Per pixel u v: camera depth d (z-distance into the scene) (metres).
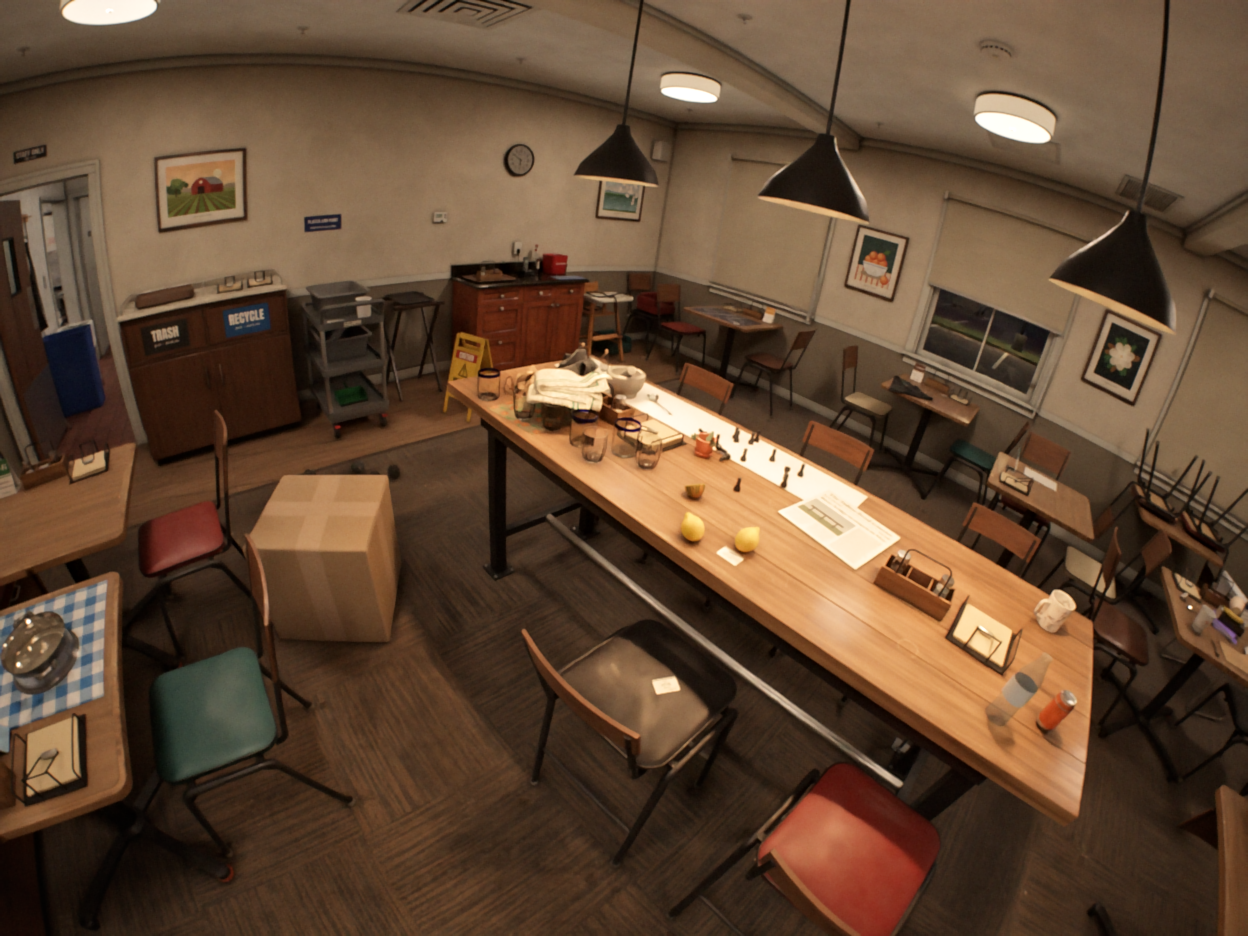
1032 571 2.866
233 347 2.640
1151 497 2.409
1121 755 1.503
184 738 0.889
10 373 1.803
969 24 1.168
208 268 2.658
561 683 0.876
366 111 2.912
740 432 1.906
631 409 1.808
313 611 1.705
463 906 1.060
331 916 0.924
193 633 1.627
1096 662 2.080
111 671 0.734
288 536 1.591
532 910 1.088
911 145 3.339
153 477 2.448
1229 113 0.673
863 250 4.023
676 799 1.479
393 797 1.318
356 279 3.550
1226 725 1.489
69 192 2.925
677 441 1.743
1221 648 1.168
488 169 3.868
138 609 1.552
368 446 3.196
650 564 2.578
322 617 1.730
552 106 3.930
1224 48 0.450
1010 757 0.732
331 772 1.331
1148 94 0.934
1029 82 1.394
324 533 1.646
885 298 4.008
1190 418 2.275
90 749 0.567
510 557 2.475
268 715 1.050
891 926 0.654
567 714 1.741
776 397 5.094
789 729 1.767
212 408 2.684
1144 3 0.537
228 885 0.882
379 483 1.970
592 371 2.213
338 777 1.324
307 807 1.197
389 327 3.959
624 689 1.152
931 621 1.088
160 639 1.539
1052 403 3.163
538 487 3.062
